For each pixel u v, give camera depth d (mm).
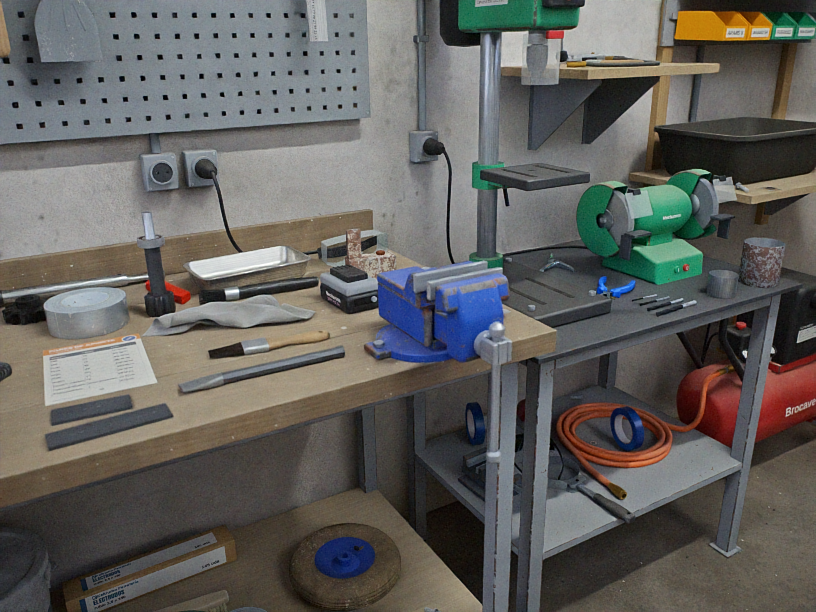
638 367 2483
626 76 1616
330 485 1953
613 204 1674
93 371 1067
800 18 2135
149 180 1441
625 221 1651
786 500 2197
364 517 1836
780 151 1929
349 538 1686
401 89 1704
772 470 2351
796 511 2146
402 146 1752
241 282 1398
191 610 1323
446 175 1842
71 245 1437
